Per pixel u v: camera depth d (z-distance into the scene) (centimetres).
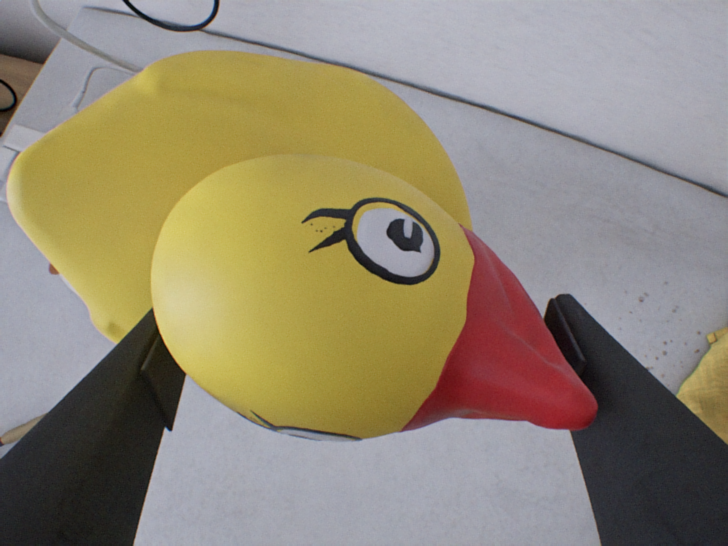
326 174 7.3
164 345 8.7
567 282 29.1
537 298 29.0
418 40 29.1
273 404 6.8
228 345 6.6
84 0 36.9
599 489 7.2
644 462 6.2
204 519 26.9
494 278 7.8
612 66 24.9
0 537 5.1
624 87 25.9
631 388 7.2
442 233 7.4
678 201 29.9
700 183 30.6
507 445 27.1
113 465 6.8
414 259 6.8
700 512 5.3
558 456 26.7
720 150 26.9
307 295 6.3
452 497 26.5
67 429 6.7
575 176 30.7
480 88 31.2
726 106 23.7
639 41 22.5
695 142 27.3
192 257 6.8
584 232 29.8
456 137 31.8
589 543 25.4
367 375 6.6
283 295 6.3
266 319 6.4
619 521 6.5
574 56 25.4
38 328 30.3
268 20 32.3
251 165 7.6
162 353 8.6
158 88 10.1
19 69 45.7
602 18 22.3
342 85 11.9
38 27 44.1
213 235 6.7
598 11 22.0
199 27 30.2
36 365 29.7
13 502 5.6
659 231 29.5
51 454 6.3
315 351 6.4
